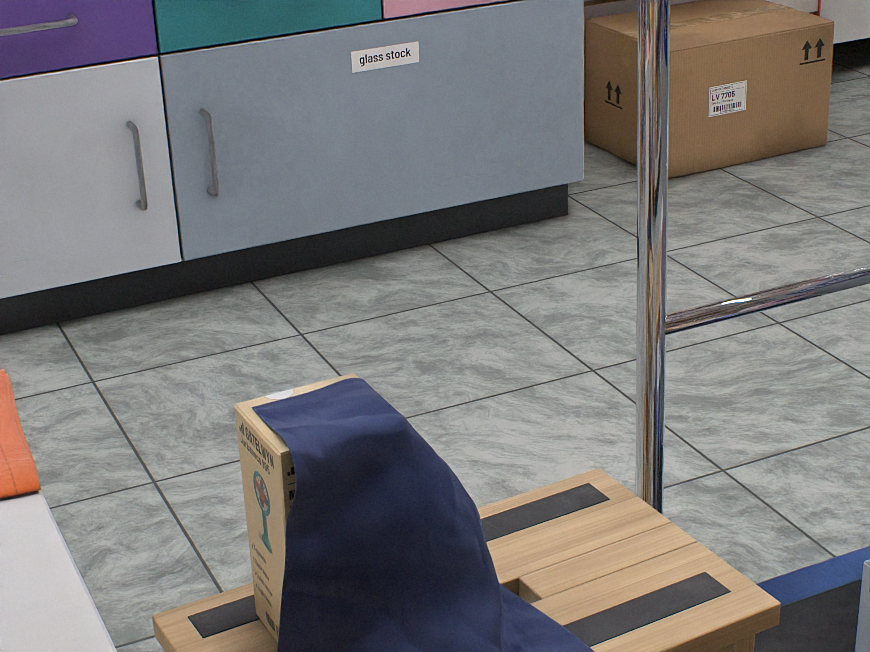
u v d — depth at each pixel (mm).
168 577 1863
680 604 1023
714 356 2340
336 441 920
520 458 2087
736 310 1342
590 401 2226
